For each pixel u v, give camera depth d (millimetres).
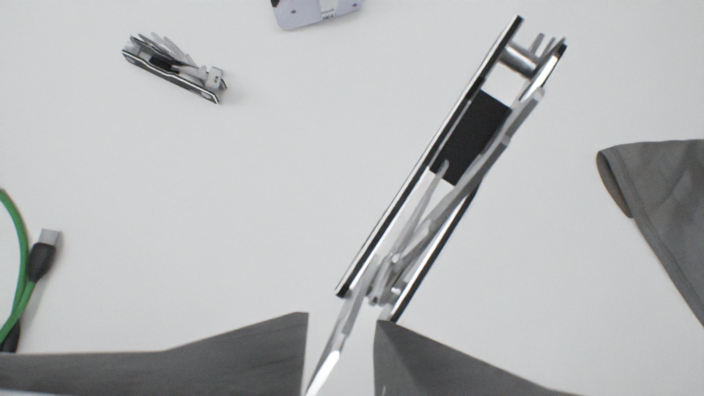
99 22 480
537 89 97
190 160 448
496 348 411
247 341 81
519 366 407
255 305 420
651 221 429
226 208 438
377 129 454
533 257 427
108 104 461
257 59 470
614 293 420
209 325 416
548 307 418
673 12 478
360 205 438
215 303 420
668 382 404
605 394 402
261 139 452
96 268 427
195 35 476
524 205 437
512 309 417
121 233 434
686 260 422
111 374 59
